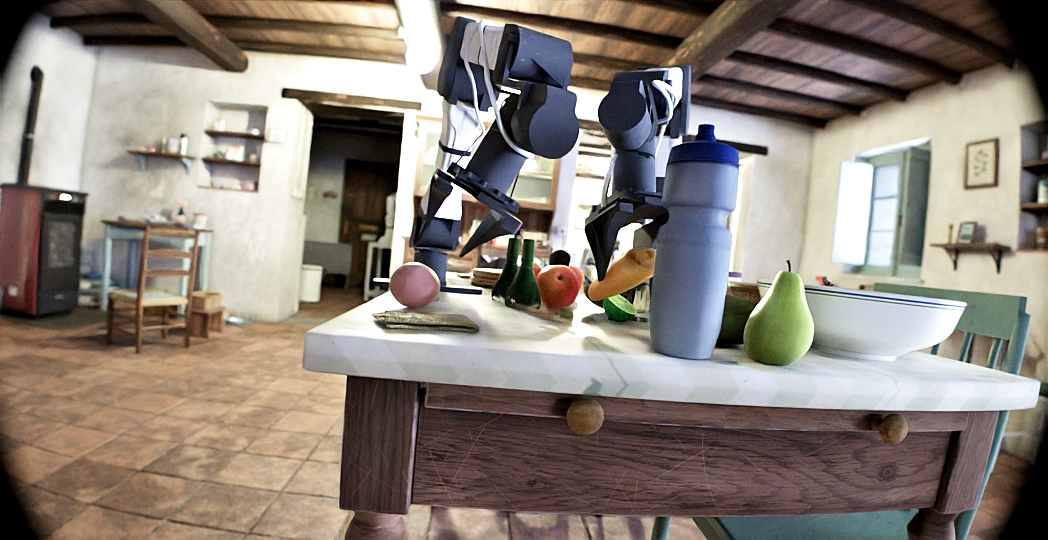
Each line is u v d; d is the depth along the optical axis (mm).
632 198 569
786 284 478
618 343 516
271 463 1674
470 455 477
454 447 475
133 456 1533
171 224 4049
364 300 6195
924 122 3258
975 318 765
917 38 2600
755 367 456
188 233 2928
